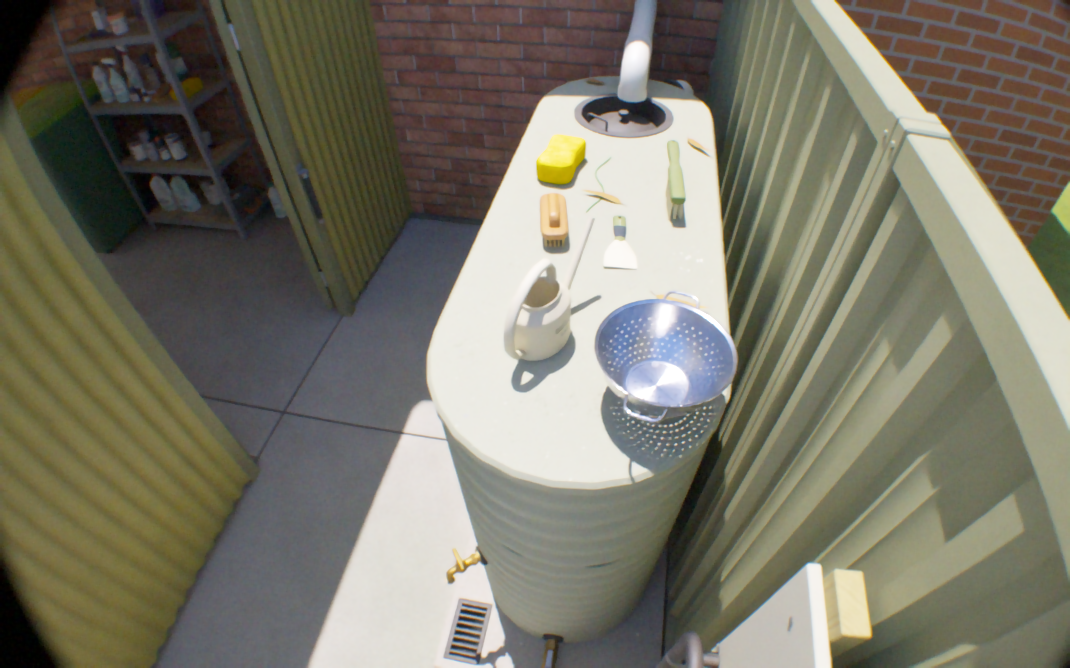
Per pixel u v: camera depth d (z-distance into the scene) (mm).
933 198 500
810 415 850
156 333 2755
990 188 2648
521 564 1204
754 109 1470
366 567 1948
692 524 1679
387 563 1961
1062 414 305
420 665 1720
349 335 2763
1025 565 342
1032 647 314
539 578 1246
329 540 2014
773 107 1253
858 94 713
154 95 2674
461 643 1706
